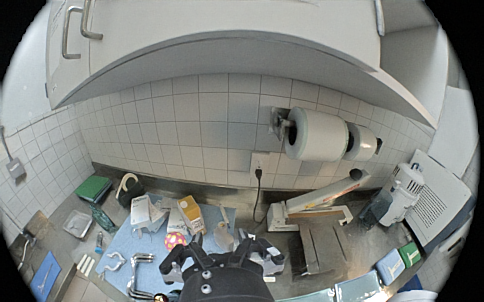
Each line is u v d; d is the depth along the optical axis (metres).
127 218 0.455
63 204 0.343
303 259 0.355
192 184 0.601
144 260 0.294
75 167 0.508
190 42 0.097
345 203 0.577
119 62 0.096
